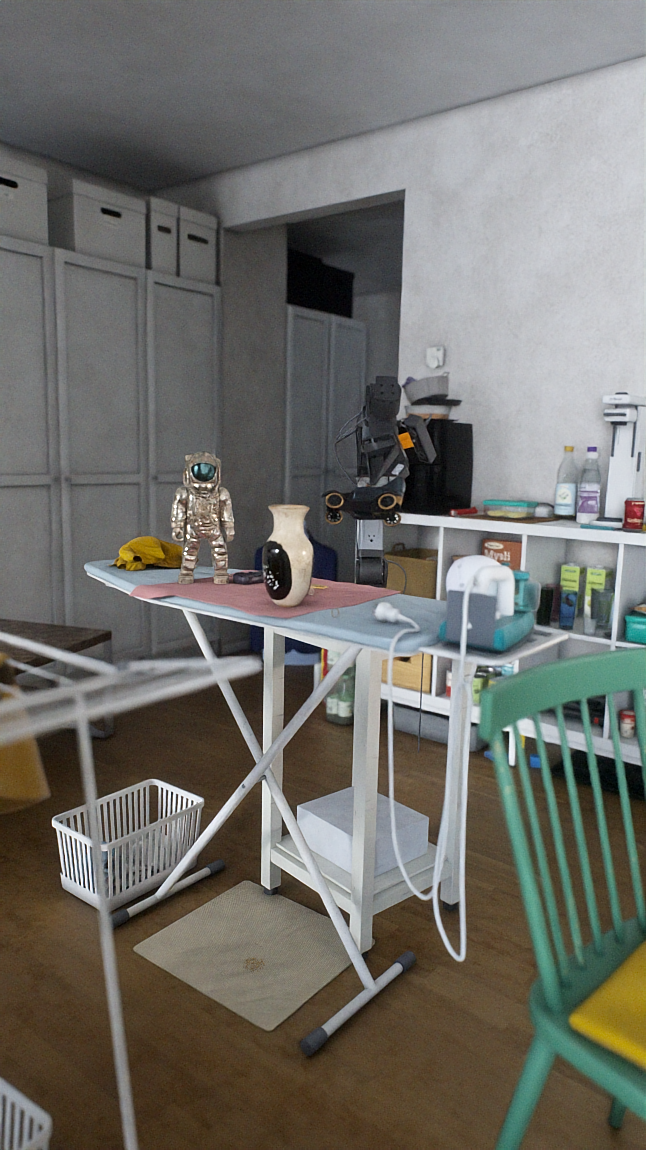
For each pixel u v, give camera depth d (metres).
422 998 1.769
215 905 2.096
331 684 1.644
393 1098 1.496
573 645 3.264
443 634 1.363
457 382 3.462
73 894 2.133
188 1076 1.535
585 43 2.776
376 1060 1.587
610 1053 1.008
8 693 1.086
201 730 3.385
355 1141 1.402
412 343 3.580
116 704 0.721
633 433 2.824
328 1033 1.631
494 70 2.988
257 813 2.636
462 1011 1.732
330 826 2.025
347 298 5.164
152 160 4.031
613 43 2.772
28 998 1.738
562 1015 1.073
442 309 3.468
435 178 3.421
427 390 3.258
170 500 4.165
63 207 3.621
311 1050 1.585
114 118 3.522
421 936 1.994
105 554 3.890
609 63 2.914
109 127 3.624
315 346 4.909
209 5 2.597
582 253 3.068
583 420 3.136
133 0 2.580
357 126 3.537
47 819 2.557
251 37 2.792
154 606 4.152
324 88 3.172
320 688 1.655
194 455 1.800
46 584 3.658
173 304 4.028
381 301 6.537
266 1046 1.617
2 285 3.330
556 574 3.179
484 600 1.307
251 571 1.899
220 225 4.232
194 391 4.203
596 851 2.443
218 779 2.895
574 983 1.138
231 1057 1.586
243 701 3.782
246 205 4.103
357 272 5.871
